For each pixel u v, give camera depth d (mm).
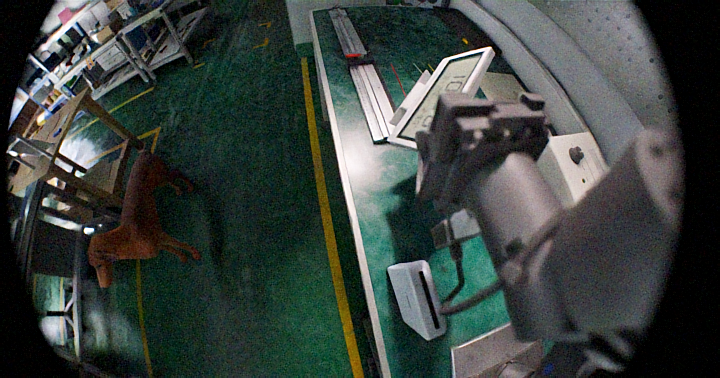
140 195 726
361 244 360
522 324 70
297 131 1397
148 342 791
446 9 708
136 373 666
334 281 1033
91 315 774
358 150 432
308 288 1018
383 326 302
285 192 1229
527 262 78
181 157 1344
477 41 628
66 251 770
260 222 1158
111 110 1693
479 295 92
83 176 1059
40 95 1907
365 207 386
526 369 187
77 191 998
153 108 1599
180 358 784
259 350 865
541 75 456
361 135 446
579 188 217
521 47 495
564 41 373
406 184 402
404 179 406
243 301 976
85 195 981
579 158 224
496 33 576
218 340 868
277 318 948
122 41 1245
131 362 695
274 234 1132
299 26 1440
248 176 1272
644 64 149
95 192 836
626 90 214
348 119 463
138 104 1660
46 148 502
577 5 251
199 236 1115
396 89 502
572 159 235
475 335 281
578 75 370
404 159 423
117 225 1112
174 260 1045
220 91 1603
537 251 75
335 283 1029
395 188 399
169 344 813
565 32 355
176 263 1038
